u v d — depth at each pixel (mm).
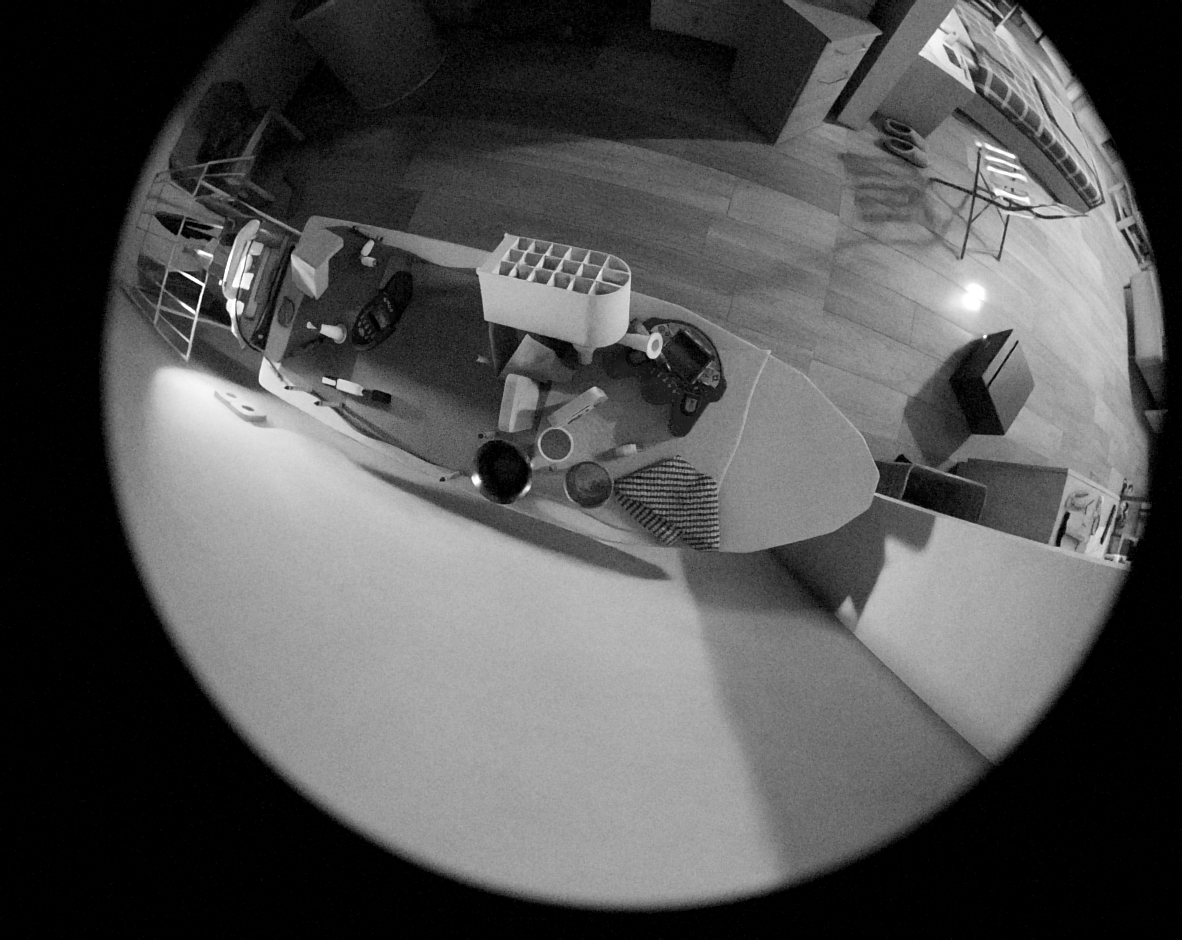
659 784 232
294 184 1650
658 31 1707
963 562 453
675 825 177
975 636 348
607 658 448
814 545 979
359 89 1485
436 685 287
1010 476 1176
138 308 707
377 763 153
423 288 717
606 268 608
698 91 1678
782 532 697
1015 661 243
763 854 130
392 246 726
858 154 1663
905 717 332
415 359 709
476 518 796
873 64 1203
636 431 706
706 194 1641
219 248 731
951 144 1683
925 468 1158
